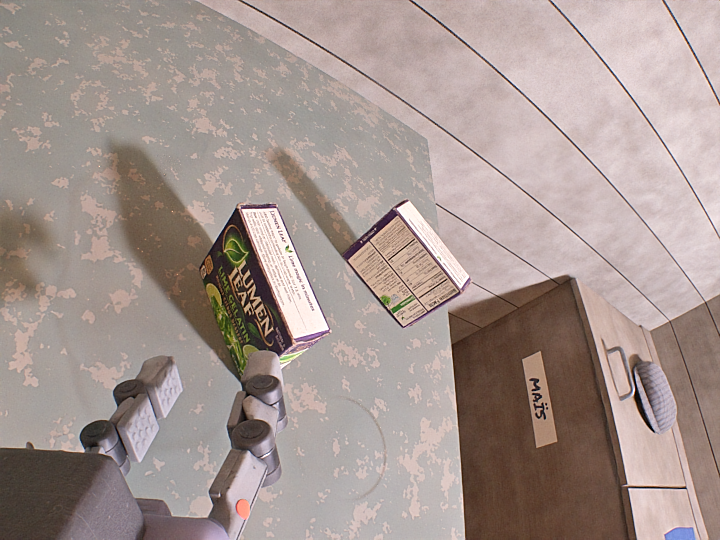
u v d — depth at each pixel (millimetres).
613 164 630
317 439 268
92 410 191
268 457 120
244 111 384
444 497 307
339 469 267
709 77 479
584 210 718
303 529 230
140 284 243
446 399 362
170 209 282
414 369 356
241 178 340
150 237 262
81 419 185
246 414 131
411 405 334
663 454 751
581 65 498
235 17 458
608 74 503
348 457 275
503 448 849
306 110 450
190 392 232
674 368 971
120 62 313
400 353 356
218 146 341
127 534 64
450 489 314
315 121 449
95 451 110
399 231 330
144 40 344
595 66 496
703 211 698
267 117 401
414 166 537
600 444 675
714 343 897
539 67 508
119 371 211
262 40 471
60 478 58
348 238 387
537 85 530
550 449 756
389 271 350
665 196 676
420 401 342
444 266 328
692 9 409
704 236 755
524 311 953
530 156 630
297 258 237
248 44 448
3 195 204
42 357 185
